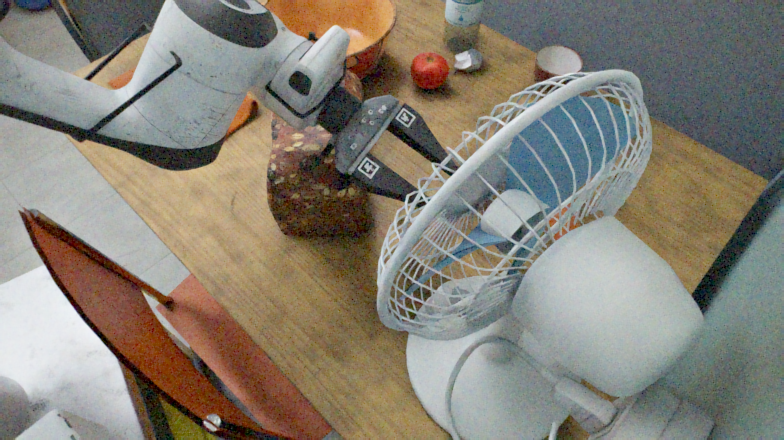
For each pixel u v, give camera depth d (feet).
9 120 5.999
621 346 1.013
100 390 2.311
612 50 3.020
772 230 2.104
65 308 2.532
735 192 2.437
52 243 2.048
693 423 1.176
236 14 1.406
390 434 1.832
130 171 2.500
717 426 1.167
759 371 1.179
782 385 1.026
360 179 1.744
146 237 5.111
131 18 3.520
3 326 2.479
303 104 1.672
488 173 1.386
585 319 1.039
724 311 1.852
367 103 1.820
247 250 2.254
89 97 1.382
